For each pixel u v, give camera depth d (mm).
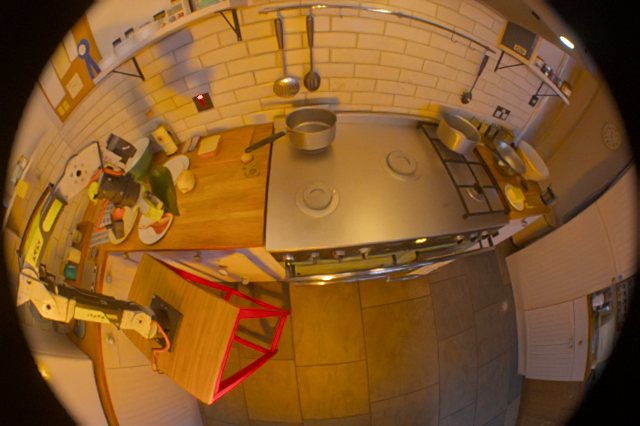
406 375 1025
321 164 689
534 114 581
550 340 562
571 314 433
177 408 603
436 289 1315
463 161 667
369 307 1287
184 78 496
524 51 224
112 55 175
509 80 471
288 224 583
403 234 565
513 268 1253
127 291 637
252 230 564
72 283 397
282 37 417
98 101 351
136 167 580
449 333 1142
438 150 688
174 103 586
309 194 609
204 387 333
